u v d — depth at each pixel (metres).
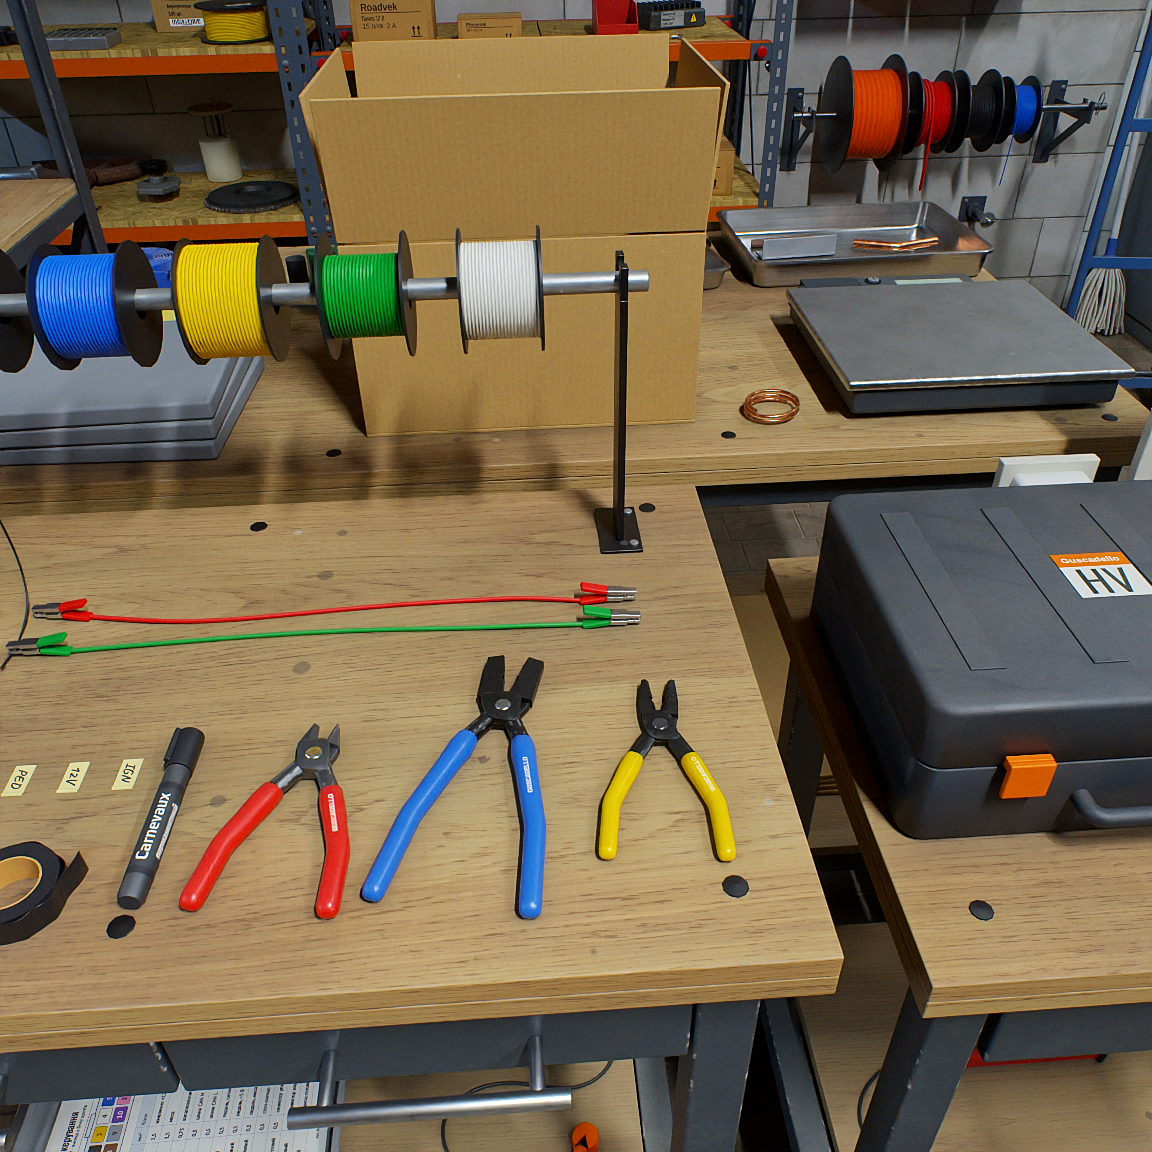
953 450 0.996
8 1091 0.621
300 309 1.309
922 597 0.701
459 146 0.846
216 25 2.404
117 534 0.882
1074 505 0.795
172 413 0.962
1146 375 2.828
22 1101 0.629
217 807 0.628
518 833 0.608
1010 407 1.053
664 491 0.926
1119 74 3.043
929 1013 0.615
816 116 2.859
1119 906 0.640
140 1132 1.071
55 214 1.490
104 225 2.614
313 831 0.611
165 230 2.631
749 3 2.828
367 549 0.857
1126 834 0.687
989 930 0.628
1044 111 2.895
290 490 0.973
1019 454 1.003
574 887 0.576
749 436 1.010
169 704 0.705
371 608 0.788
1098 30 2.966
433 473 0.972
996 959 0.611
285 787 0.630
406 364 0.976
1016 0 2.904
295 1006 0.529
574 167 0.866
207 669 0.734
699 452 0.985
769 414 1.048
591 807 0.623
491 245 0.716
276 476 0.962
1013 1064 1.142
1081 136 3.145
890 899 0.663
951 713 0.613
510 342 0.969
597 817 0.617
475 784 0.640
